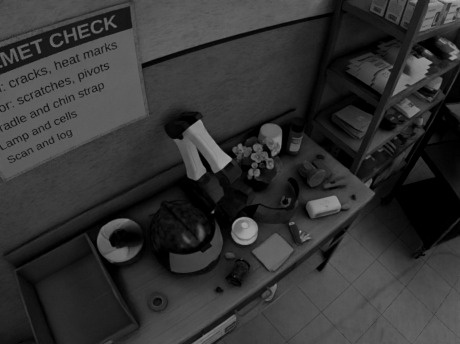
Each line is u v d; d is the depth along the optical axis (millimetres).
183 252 1024
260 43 1232
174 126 1071
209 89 1214
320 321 1888
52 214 1046
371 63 1456
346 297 2011
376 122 1456
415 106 1977
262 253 1217
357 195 1468
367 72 1459
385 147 2236
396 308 1969
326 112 1867
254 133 1571
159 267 1137
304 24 1325
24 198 918
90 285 1040
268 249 1231
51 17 664
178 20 930
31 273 955
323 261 1966
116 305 1007
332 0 1337
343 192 1472
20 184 878
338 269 2151
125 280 1082
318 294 2015
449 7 1248
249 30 1151
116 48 842
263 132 1472
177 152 1320
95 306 991
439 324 1890
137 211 1289
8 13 588
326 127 1774
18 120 753
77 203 1104
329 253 1921
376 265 2191
